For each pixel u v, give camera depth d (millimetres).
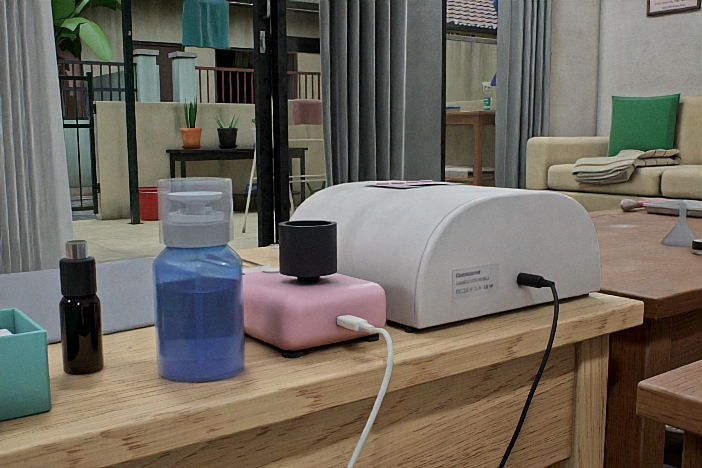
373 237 601
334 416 498
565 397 647
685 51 4272
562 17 4486
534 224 612
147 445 392
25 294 694
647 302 680
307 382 451
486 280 584
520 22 4153
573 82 4610
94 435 375
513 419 608
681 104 4073
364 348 519
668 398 429
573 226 643
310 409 453
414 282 551
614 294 707
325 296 505
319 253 519
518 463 619
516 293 608
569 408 652
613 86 4671
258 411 431
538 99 4289
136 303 654
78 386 442
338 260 627
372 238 601
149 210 5347
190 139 5521
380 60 3611
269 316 499
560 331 591
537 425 628
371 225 611
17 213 2714
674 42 4321
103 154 5356
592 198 3847
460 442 574
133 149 5102
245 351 513
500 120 4170
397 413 531
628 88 4588
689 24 4238
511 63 4210
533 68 4244
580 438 657
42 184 2779
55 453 364
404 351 511
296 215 700
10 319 445
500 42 4110
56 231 2798
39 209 2762
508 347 556
